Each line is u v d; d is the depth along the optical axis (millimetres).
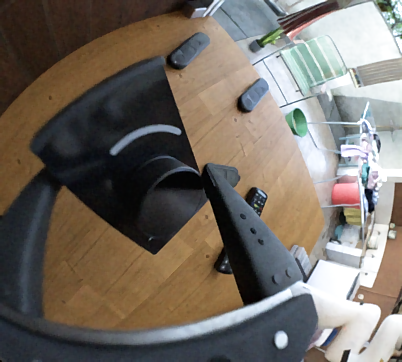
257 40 1500
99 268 220
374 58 1452
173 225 97
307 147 2089
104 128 64
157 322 261
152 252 125
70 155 56
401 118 1650
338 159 2795
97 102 57
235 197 91
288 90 1909
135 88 66
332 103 2791
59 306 169
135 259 250
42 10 54
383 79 1091
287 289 60
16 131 148
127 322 232
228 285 342
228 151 333
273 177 397
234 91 340
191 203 101
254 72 372
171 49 271
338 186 2522
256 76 375
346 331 165
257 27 1699
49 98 175
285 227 430
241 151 348
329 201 2557
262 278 58
